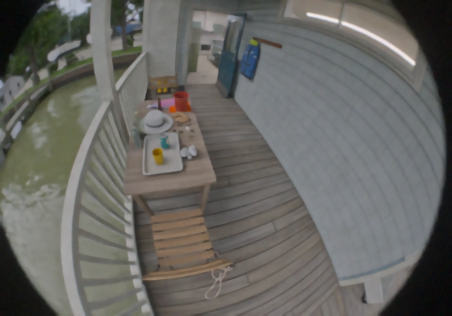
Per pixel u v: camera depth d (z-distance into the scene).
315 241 1.300
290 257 1.172
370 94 0.694
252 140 2.397
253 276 1.025
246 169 1.955
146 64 2.700
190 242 0.844
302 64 1.396
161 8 1.795
